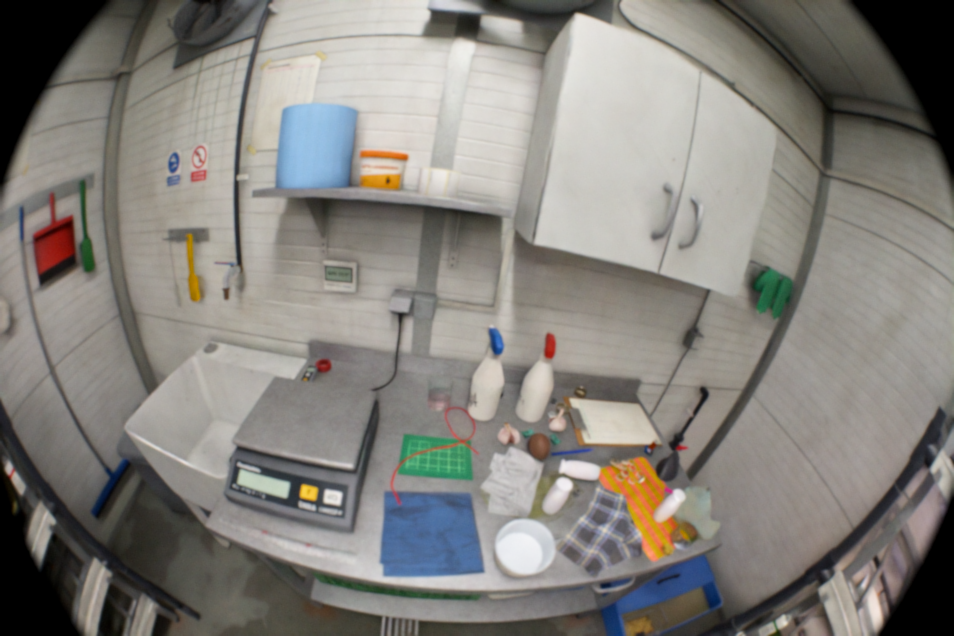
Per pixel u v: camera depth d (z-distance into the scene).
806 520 0.611
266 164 0.688
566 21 0.469
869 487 0.340
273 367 0.916
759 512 0.902
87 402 0.556
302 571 0.899
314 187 0.581
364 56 0.570
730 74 0.543
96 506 0.426
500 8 0.455
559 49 0.463
